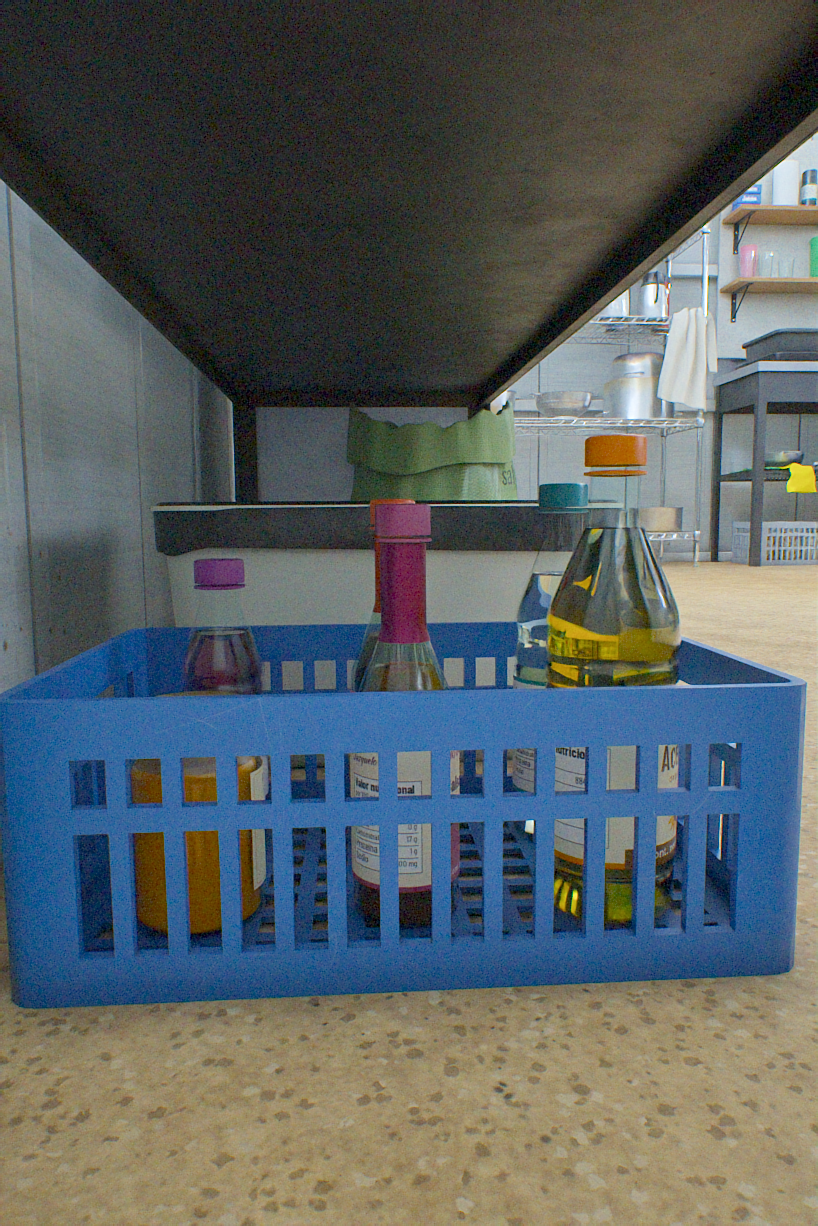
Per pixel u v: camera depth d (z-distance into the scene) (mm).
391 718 412
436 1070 368
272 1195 300
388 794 417
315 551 773
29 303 793
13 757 403
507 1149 321
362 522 763
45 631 821
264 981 423
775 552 3975
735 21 410
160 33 417
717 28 416
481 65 449
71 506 903
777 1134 328
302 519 757
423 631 481
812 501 4440
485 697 414
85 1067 372
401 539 467
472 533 774
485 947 429
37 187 580
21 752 402
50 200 605
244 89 472
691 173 592
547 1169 311
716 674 530
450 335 1115
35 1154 321
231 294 902
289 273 827
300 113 500
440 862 422
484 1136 328
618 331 4054
